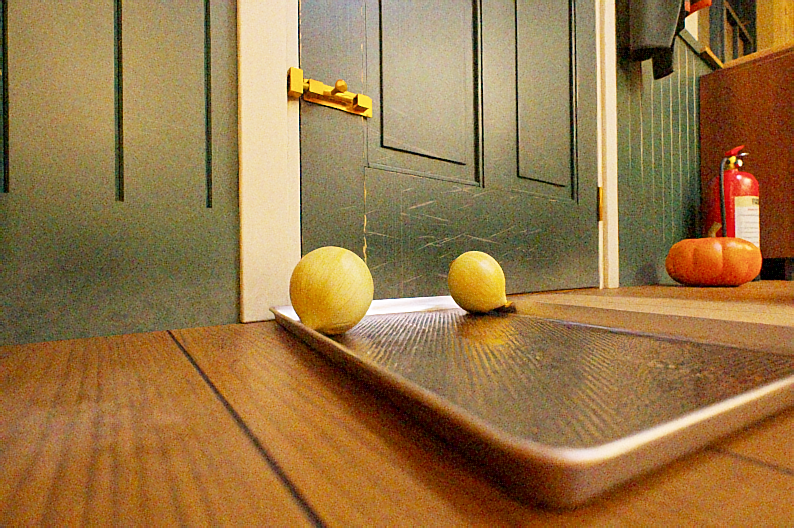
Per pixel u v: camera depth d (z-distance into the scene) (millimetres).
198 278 468
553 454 100
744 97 1536
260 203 505
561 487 105
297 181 552
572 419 173
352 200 609
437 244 720
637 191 1266
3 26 378
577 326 433
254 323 494
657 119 1376
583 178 1054
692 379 231
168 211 449
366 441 156
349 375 251
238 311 496
